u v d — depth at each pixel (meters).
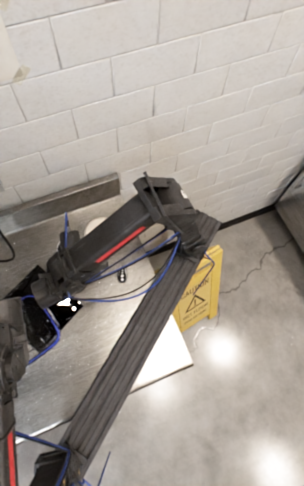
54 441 1.559
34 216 1.005
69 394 0.861
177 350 0.908
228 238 1.977
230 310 1.813
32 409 0.845
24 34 0.559
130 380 0.854
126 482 1.504
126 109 0.807
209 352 1.727
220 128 1.040
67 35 0.589
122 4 0.579
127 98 0.777
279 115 1.108
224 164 1.268
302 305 1.833
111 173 1.025
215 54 0.763
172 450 1.556
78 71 0.662
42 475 0.605
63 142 0.823
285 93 1.009
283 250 1.956
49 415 0.841
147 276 0.986
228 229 1.999
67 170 0.927
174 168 1.148
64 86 0.681
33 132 0.757
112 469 1.522
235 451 1.561
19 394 0.858
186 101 0.866
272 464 1.544
